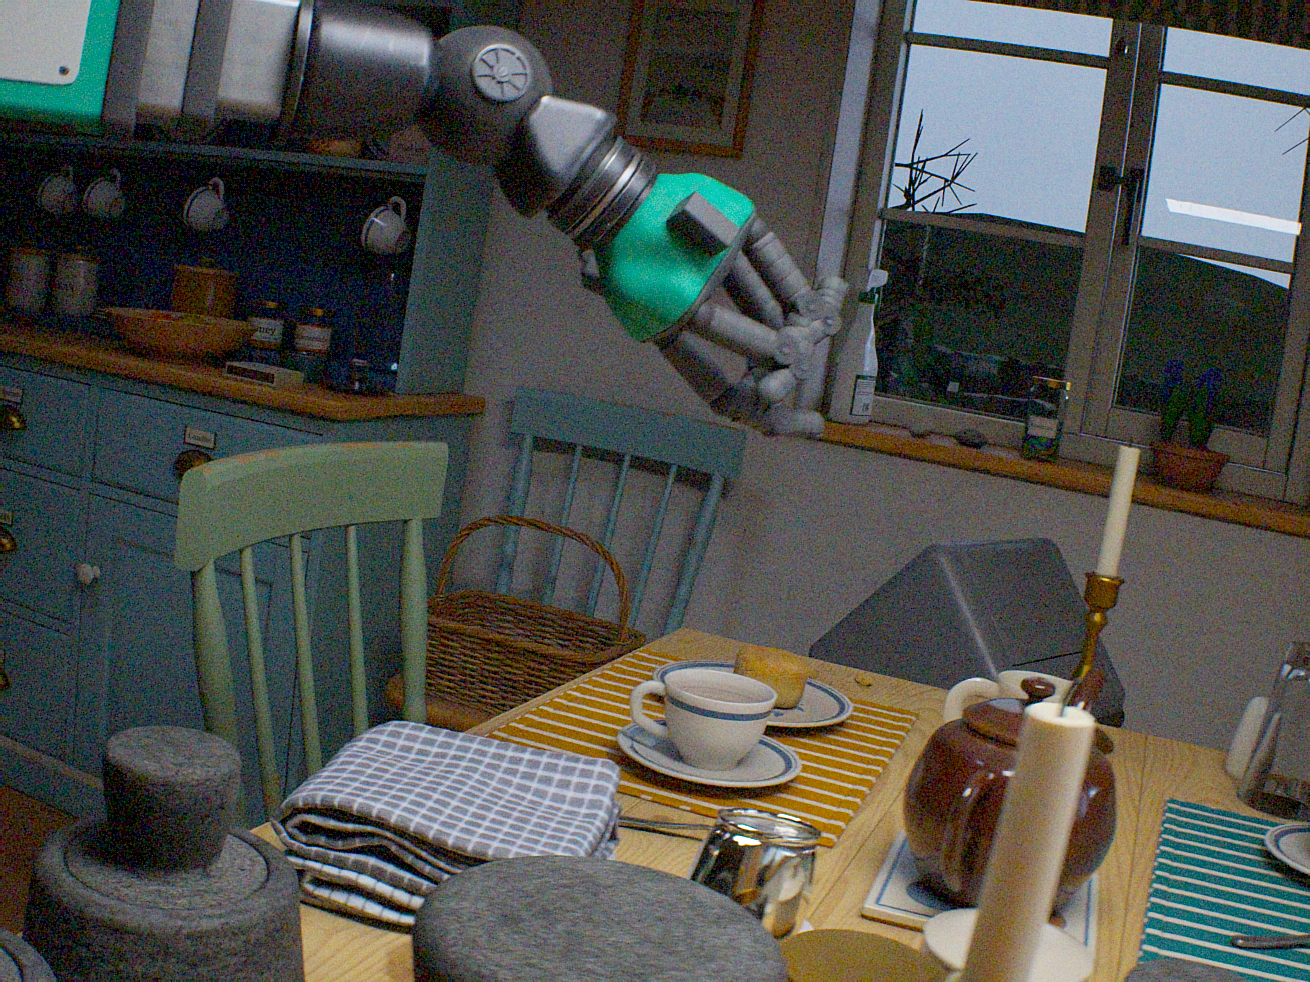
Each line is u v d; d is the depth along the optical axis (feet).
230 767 1.917
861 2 7.545
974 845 2.661
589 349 8.192
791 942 1.883
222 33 2.026
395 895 2.374
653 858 2.913
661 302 2.320
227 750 1.967
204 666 3.750
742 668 4.057
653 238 2.312
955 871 2.601
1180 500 6.894
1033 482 7.268
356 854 2.397
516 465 8.081
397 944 2.344
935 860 2.744
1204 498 6.848
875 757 3.803
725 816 2.189
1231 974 1.646
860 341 7.653
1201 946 2.726
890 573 7.605
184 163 9.208
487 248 8.401
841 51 7.486
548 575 7.983
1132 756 4.159
